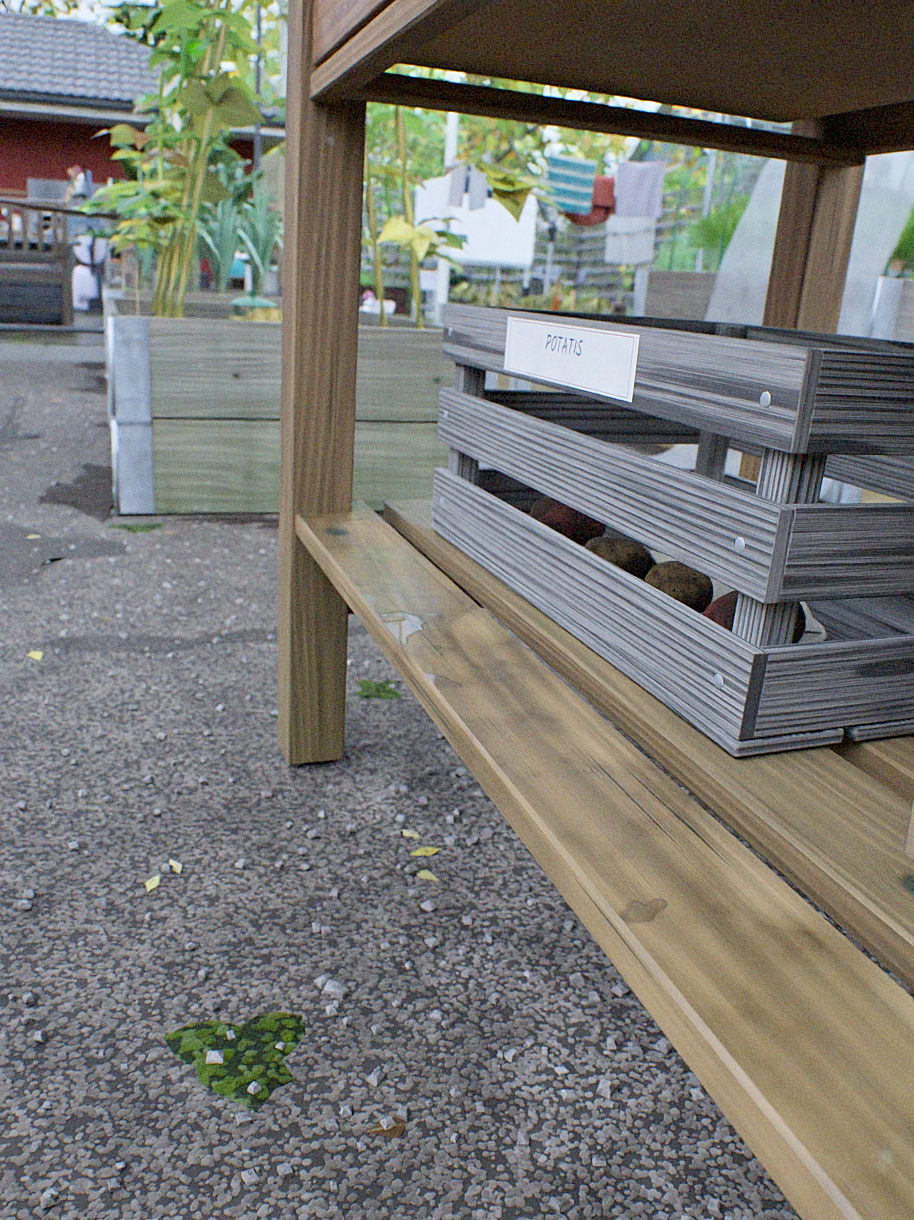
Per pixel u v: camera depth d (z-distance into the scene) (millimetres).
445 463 2113
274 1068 612
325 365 869
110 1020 644
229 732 1065
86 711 1087
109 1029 636
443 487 840
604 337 567
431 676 552
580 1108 598
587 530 792
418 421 2061
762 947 337
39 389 3755
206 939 732
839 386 421
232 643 1315
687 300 3112
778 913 357
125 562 1626
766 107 846
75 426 2955
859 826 421
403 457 2076
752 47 652
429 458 2096
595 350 578
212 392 1898
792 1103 270
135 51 14053
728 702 475
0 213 13500
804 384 414
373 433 2036
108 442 2728
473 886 820
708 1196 541
